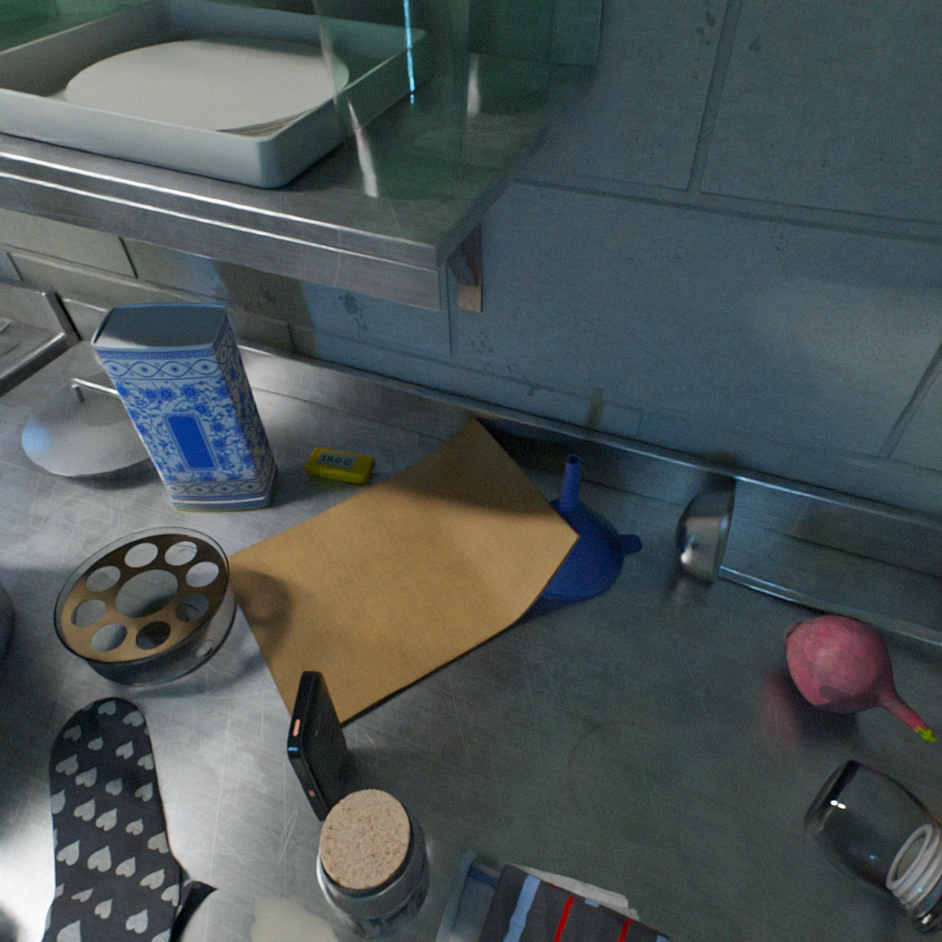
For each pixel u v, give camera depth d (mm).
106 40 478
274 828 506
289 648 599
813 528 665
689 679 581
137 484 742
